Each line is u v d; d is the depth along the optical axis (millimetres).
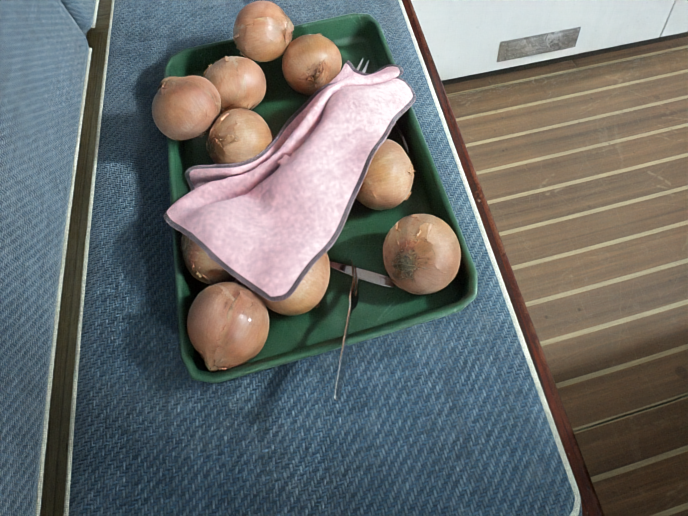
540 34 1278
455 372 556
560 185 1192
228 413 534
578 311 1022
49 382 533
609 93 1347
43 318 549
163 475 499
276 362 529
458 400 539
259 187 643
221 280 580
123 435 521
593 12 1270
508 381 549
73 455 512
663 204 1157
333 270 625
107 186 698
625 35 1351
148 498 487
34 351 521
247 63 735
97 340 578
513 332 583
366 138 653
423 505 483
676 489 836
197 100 662
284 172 628
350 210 672
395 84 736
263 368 526
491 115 1313
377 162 629
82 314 600
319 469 503
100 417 531
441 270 565
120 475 499
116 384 550
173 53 842
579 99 1338
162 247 646
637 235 1115
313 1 910
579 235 1118
